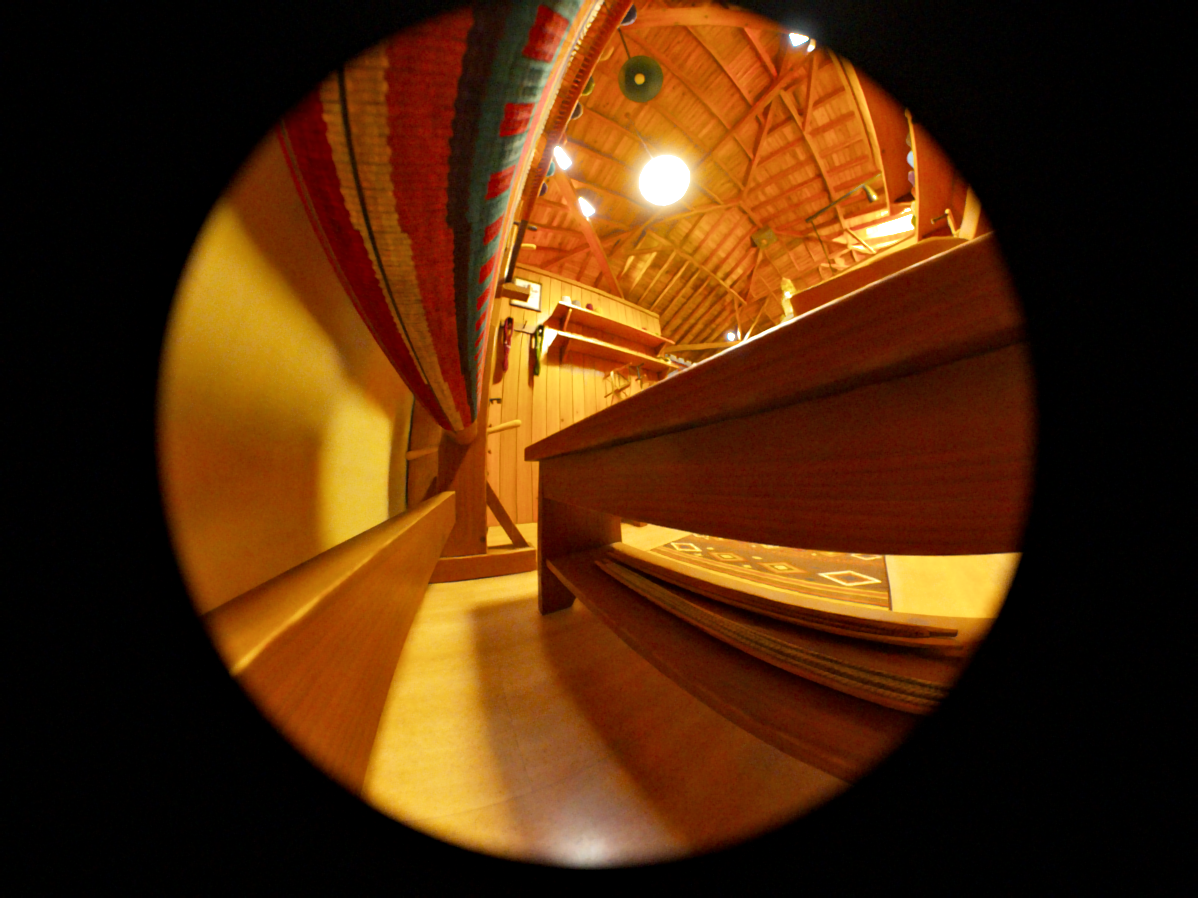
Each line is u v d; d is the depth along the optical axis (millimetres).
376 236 54
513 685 240
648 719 182
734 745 121
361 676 58
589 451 329
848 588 326
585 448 299
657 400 175
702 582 297
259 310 117
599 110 1559
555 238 3598
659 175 1162
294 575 57
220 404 86
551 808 72
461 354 173
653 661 179
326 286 227
